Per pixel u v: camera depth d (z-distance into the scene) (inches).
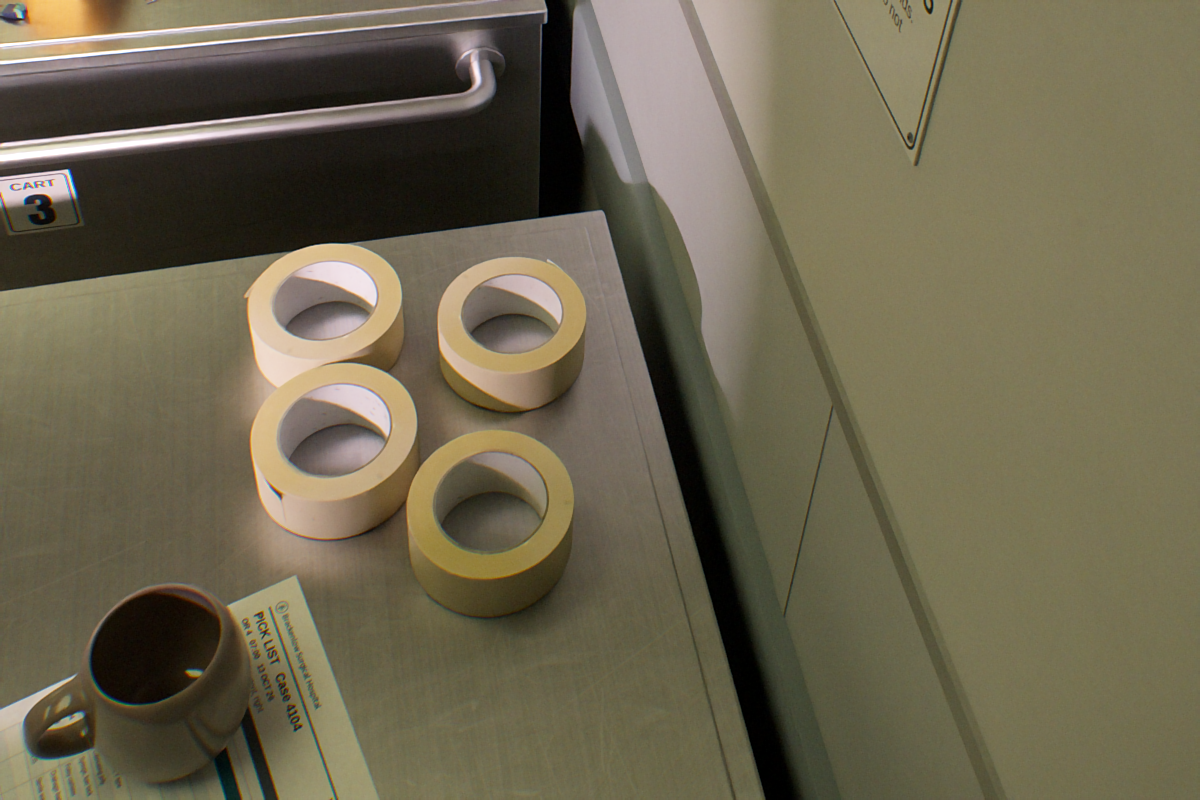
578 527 43.55
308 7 59.51
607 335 48.57
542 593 41.82
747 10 40.77
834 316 36.40
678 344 51.06
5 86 57.47
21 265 63.85
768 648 43.56
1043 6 24.16
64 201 61.93
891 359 32.87
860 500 36.02
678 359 50.79
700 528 50.16
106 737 35.97
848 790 39.93
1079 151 23.56
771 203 40.60
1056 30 23.83
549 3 70.17
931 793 33.77
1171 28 20.70
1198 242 20.69
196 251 65.64
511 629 41.26
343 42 59.35
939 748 32.91
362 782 38.26
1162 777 23.72
